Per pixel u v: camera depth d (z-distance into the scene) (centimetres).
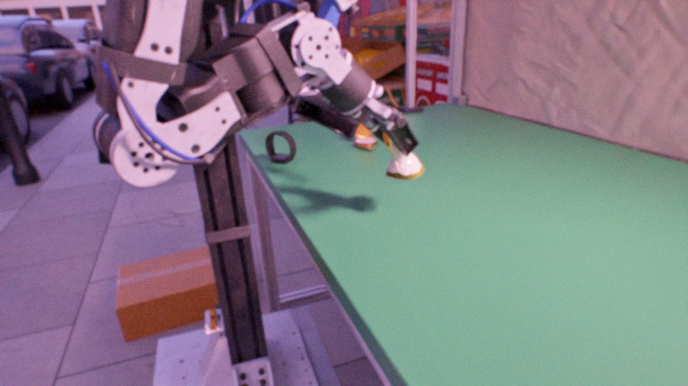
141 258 212.2
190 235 232.4
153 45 35.3
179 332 159.3
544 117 105.9
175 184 308.7
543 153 85.9
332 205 68.1
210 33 51.2
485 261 50.6
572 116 98.1
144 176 38.5
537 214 61.1
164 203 276.6
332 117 58.5
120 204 279.2
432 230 58.5
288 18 45.0
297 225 64.6
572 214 60.5
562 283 45.8
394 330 40.5
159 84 36.7
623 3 82.6
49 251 224.3
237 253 61.8
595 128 93.0
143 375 140.5
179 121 38.5
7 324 169.4
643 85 81.6
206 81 39.7
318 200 70.3
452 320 41.3
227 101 40.7
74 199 292.2
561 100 100.2
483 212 62.7
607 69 88.0
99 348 153.6
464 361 36.4
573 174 74.5
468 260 51.0
